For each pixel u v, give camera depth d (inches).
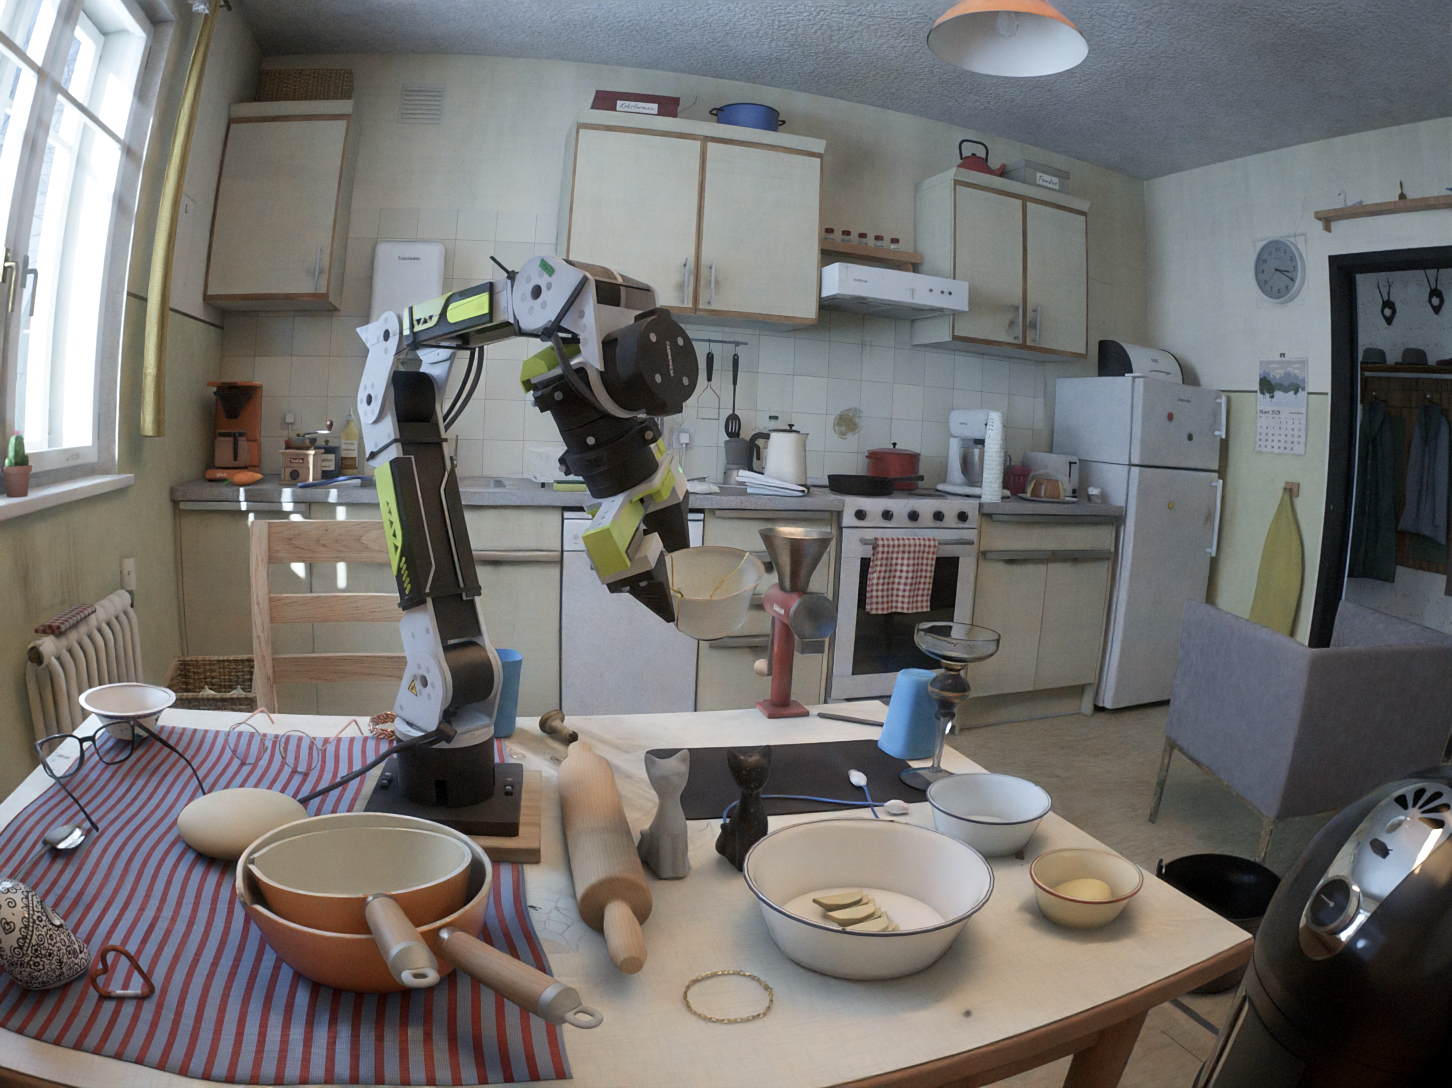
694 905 26.29
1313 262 116.76
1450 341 139.28
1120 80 109.70
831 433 141.88
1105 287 155.74
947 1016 20.08
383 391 29.65
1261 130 114.35
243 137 98.99
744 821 28.63
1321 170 111.61
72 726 53.01
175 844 25.02
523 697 109.48
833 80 127.70
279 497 96.55
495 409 126.43
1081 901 23.50
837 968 21.91
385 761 35.79
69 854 22.18
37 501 52.58
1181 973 20.79
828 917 24.65
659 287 118.51
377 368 29.87
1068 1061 51.98
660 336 23.14
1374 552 159.87
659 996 21.11
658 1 101.64
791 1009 20.69
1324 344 116.36
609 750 39.84
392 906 18.09
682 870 28.06
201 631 96.40
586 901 23.75
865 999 21.11
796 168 122.05
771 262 122.61
